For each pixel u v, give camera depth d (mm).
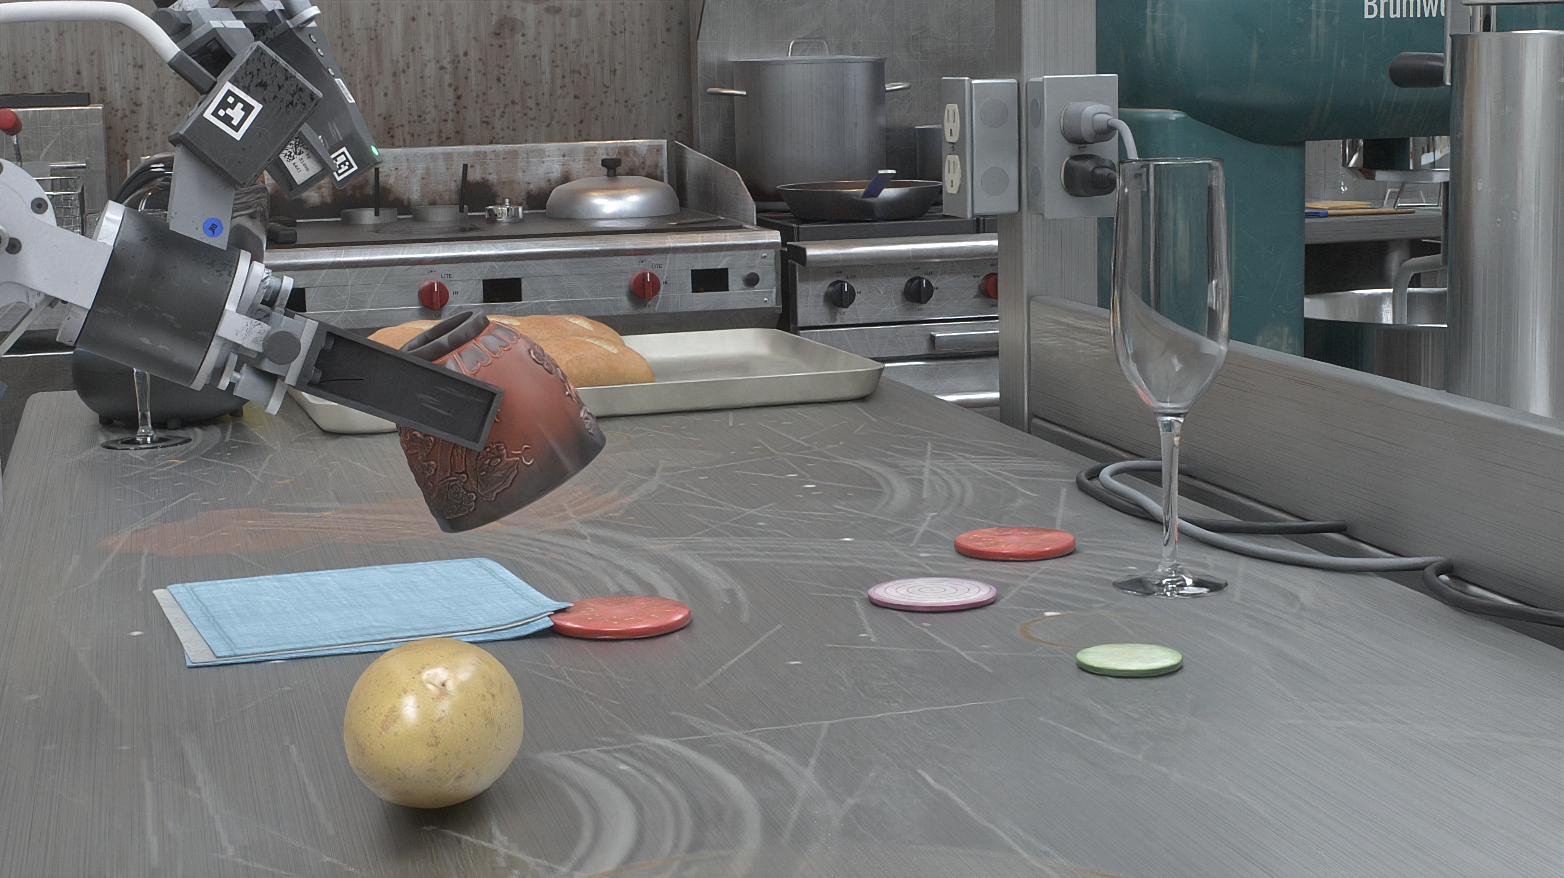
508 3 4186
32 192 887
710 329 3602
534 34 4204
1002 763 952
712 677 1095
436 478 951
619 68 4249
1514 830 857
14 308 3320
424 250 3445
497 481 942
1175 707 1027
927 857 844
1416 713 1008
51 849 876
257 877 841
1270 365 1448
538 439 945
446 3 4160
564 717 1035
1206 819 877
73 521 1515
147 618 1242
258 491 1605
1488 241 1543
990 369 3711
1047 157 1795
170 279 906
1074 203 1806
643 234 3567
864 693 1062
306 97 908
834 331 3644
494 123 4209
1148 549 1349
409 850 865
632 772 953
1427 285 4012
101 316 902
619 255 3514
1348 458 1360
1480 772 925
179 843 880
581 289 3507
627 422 1868
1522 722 991
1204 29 1990
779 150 3985
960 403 3636
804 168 3979
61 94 3831
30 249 884
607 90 4249
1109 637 1151
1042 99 1797
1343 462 1366
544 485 945
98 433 1881
